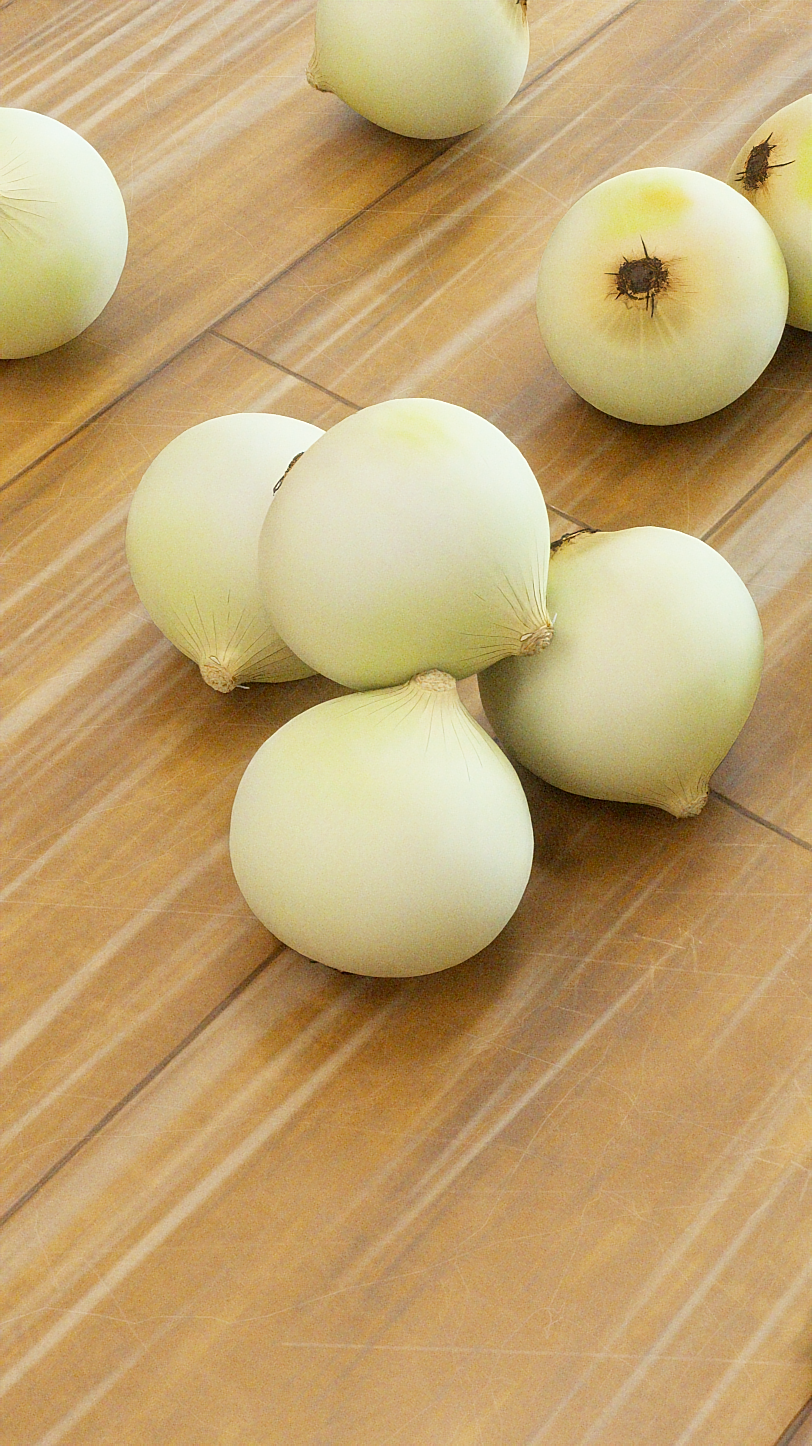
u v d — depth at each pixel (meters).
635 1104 0.717
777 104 1.018
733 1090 0.721
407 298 0.939
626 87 1.024
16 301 0.873
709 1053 0.729
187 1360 0.666
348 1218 0.693
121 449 0.886
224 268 0.949
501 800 0.711
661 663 0.733
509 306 0.937
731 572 0.758
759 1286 0.681
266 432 0.776
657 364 0.851
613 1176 0.702
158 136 1.000
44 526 0.862
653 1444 0.652
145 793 0.788
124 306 0.935
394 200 0.976
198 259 0.952
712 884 0.767
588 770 0.750
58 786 0.789
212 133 1.002
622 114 1.012
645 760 0.745
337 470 0.708
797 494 0.875
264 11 1.055
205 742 0.801
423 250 0.957
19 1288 0.679
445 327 0.929
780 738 0.805
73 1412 0.656
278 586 0.718
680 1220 0.694
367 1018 0.735
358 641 0.712
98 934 0.753
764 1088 0.721
